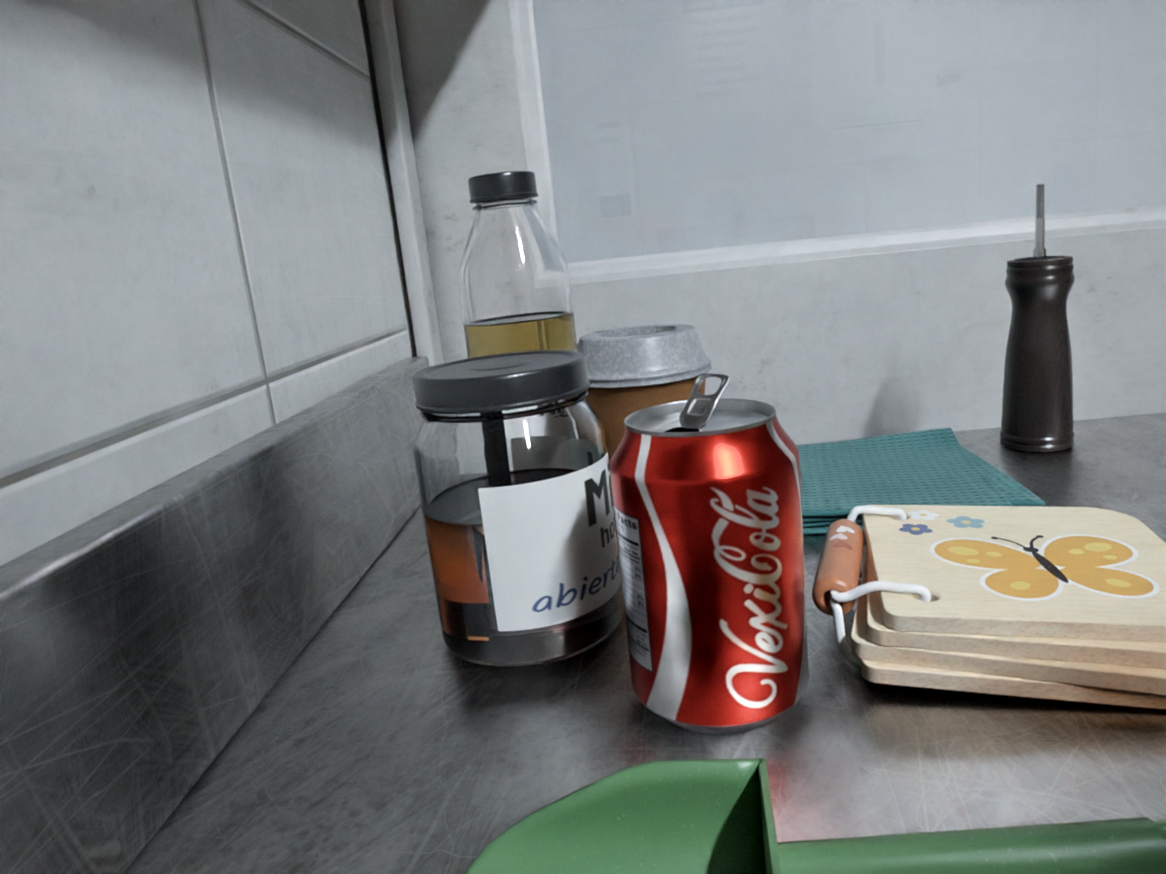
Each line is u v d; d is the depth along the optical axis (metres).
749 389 0.754
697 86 0.709
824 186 0.719
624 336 0.456
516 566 0.327
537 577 0.329
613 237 0.745
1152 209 0.700
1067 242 0.701
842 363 0.741
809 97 0.703
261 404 0.412
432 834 0.247
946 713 0.280
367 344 0.581
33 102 0.267
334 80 0.558
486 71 0.707
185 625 0.285
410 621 0.399
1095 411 0.733
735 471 0.254
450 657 0.358
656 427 0.282
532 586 0.330
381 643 0.379
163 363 0.330
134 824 0.247
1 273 0.247
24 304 0.256
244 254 0.407
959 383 0.737
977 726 0.271
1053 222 0.706
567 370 0.330
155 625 0.268
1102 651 0.271
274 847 0.248
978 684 0.283
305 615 0.382
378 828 0.252
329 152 0.538
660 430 0.279
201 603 0.296
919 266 0.716
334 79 0.559
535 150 0.724
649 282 0.738
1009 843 0.180
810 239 0.731
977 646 0.284
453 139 0.722
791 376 0.748
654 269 0.737
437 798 0.264
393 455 0.536
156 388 0.323
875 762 0.258
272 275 0.437
